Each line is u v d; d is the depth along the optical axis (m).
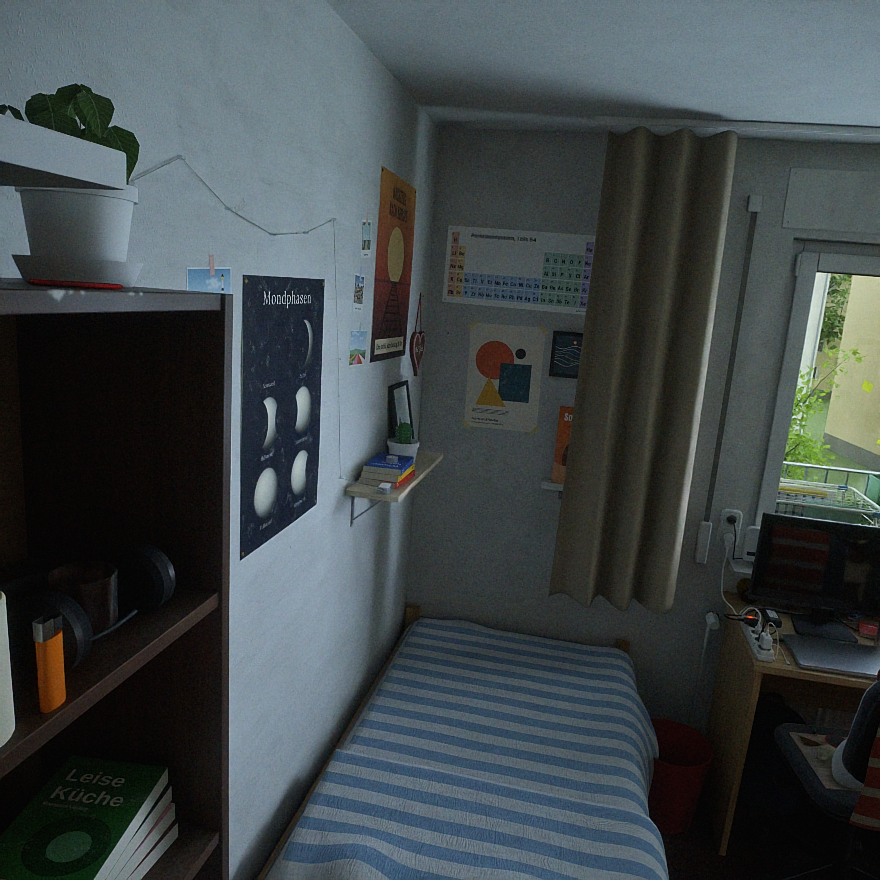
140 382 0.771
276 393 1.536
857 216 2.416
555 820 1.784
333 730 2.240
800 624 2.461
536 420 2.805
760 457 2.704
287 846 1.631
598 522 2.513
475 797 1.848
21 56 0.773
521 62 1.856
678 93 2.007
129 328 0.761
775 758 2.510
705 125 2.254
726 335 2.591
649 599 2.597
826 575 2.401
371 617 2.537
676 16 1.475
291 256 1.533
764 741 2.521
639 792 1.984
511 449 2.850
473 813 1.788
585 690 2.472
